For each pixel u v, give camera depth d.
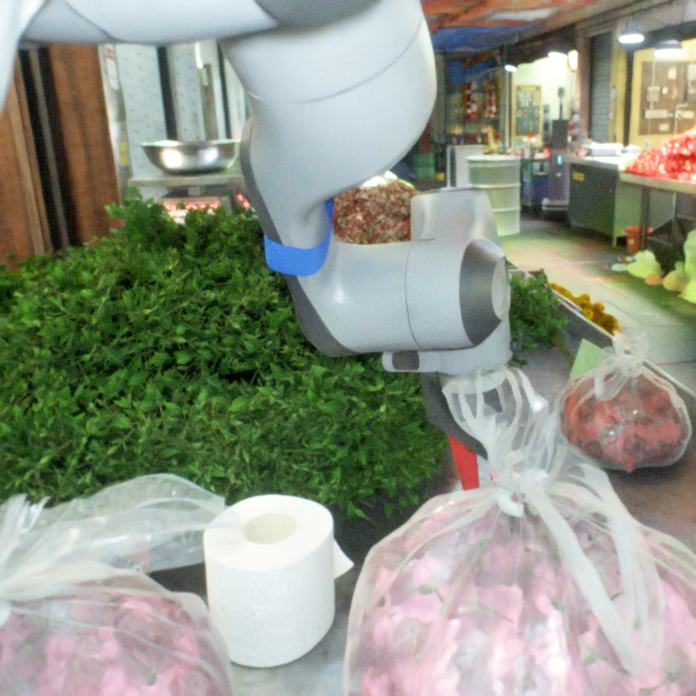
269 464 0.735
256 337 0.816
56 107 2.201
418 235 0.623
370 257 0.558
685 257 5.514
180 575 0.665
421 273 0.534
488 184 7.451
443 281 0.527
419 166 13.617
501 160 7.379
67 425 0.667
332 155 0.374
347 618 0.612
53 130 2.210
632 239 6.419
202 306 0.828
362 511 0.780
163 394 0.737
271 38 0.309
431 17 8.782
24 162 2.219
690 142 5.503
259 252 0.915
